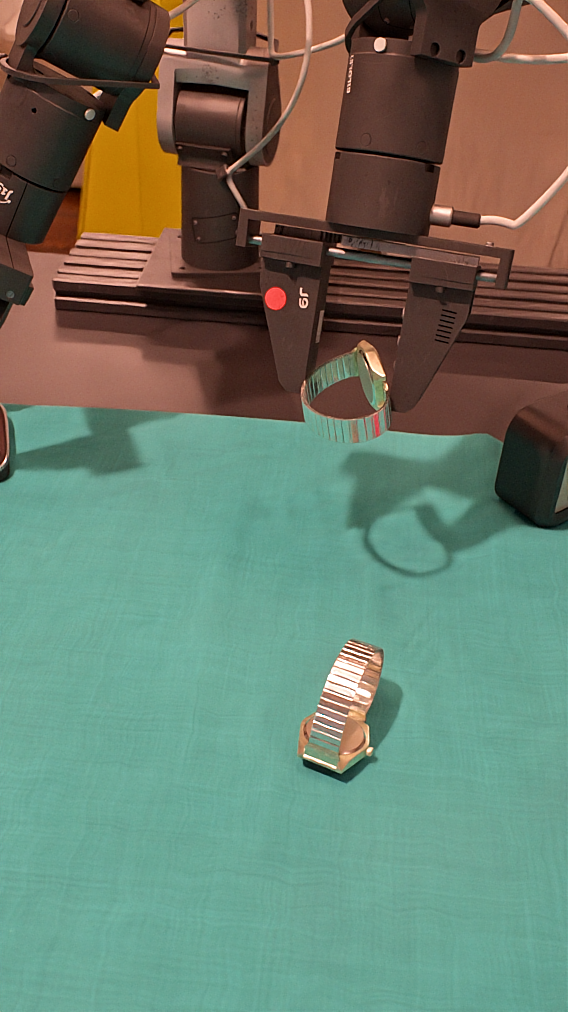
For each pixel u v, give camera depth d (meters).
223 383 0.802
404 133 0.498
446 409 0.785
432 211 0.525
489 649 0.576
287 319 0.552
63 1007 0.405
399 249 0.528
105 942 0.427
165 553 0.631
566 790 0.500
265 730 0.519
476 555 0.640
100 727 0.519
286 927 0.436
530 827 0.482
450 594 0.612
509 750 0.519
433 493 0.694
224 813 0.481
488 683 0.555
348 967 0.423
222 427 0.749
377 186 0.506
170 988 0.413
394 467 0.717
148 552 0.631
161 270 0.881
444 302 0.529
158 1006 0.407
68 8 0.533
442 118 0.506
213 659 0.557
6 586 0.601
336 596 0.606
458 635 0.584
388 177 0.505
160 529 0.650
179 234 0.936
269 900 0.444
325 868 0.460
